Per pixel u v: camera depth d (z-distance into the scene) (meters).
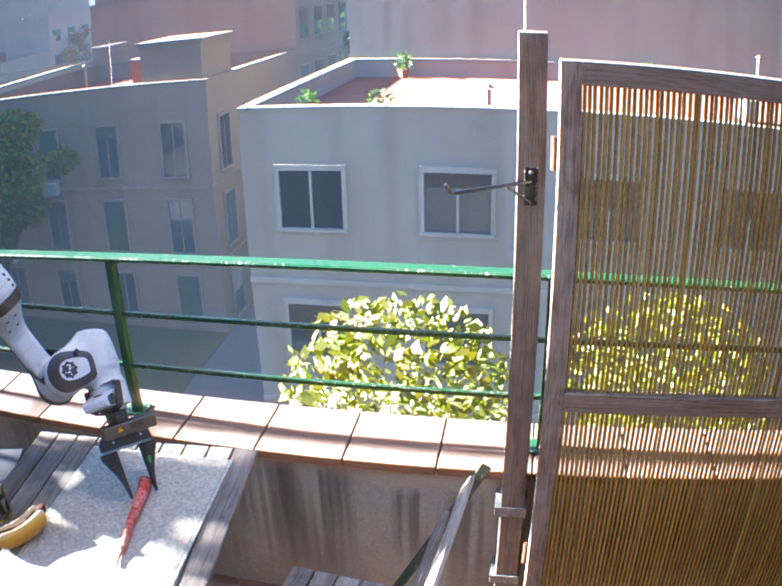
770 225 1.442
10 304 1.392
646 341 1.593
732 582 1.827
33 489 1.513
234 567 2.246
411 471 1.944
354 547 2.115
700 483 1.819
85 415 2.142
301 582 1.635
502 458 1.950
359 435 2.065
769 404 1.590
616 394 1.653
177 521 1.441
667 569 1.838
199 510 1.478
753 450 1.655
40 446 1.674
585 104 1.423
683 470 1.712
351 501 2.045
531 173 1.520
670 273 1.523
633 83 1.377
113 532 1.395
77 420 2.114
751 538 1.759
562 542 1.850
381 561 2.121
